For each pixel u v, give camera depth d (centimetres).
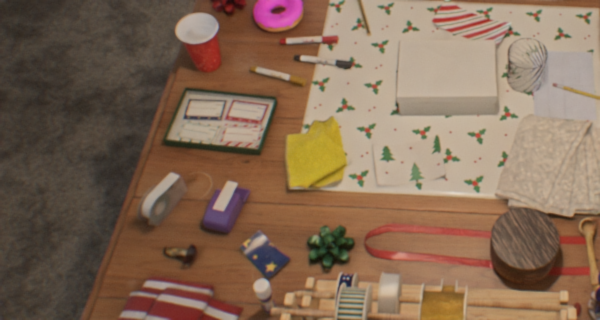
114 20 292.0
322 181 164.6
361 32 188.3
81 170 255.6
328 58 183.7
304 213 160.6
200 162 167.4
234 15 191.1
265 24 186.0
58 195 250.4
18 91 273.4
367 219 159.9
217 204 157.0
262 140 168.4
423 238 157.5
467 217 160.2
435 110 173.0
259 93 177.8
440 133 171.8
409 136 171.4
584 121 168.7
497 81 180.1
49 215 246.4
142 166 169.7
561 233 158.3
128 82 275.8
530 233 151.5
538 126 168.6
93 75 277.4
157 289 149.9
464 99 169.8
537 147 165.6
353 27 189.1
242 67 182.0
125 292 151.0
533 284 152.1
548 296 149.3
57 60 281.1
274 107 173.9
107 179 253.7
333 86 179.0
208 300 148.0
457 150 169.4
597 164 164.6
